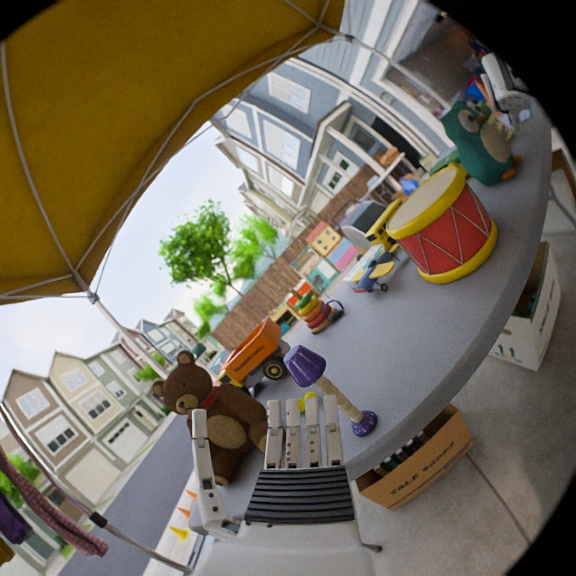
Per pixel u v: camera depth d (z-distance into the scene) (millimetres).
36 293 857
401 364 269
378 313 439
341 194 4262
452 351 188
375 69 1626
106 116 616
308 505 102
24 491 202
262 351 650
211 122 7569
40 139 466
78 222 1007
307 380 227
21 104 251
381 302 459
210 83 791
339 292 821
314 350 624
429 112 1791
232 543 58
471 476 307
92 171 828
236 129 7388
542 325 229
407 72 496
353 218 2106
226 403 452
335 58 1896
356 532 71
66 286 1103
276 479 137
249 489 328
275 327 744
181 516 1589
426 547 239
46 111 374
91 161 774
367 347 390
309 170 6946
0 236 560
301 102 4011
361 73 1921
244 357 675
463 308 204
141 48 376
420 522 341
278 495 117
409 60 1484
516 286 125
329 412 187
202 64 634
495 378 443
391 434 199
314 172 7528
